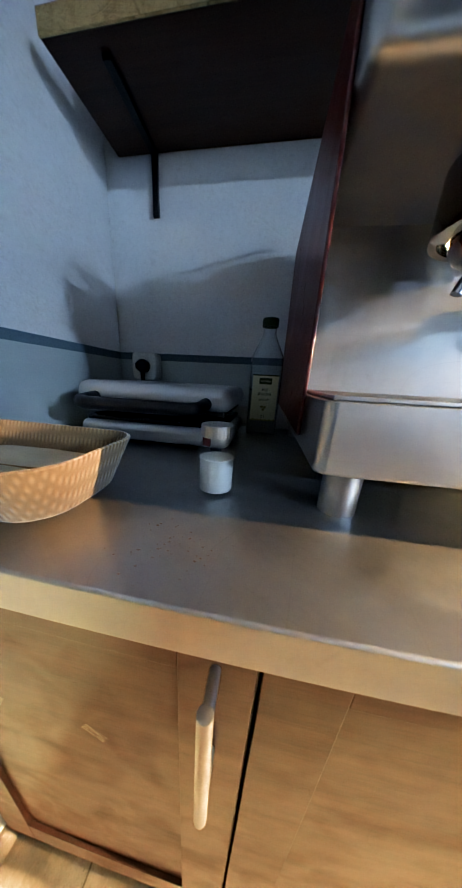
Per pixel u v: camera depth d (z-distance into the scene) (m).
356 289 0.305
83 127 0.515
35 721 0.303
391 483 0.334
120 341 0.718
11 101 0.378
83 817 0.392
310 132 0.494
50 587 0.149
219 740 0.224
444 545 0.203
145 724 0.254
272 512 0.243
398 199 0.241
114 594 0.142
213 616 0.132
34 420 0.476
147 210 0.603
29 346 0.450
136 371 0.698
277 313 0.622
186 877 0.374
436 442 0.164
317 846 0.275
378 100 0.158
